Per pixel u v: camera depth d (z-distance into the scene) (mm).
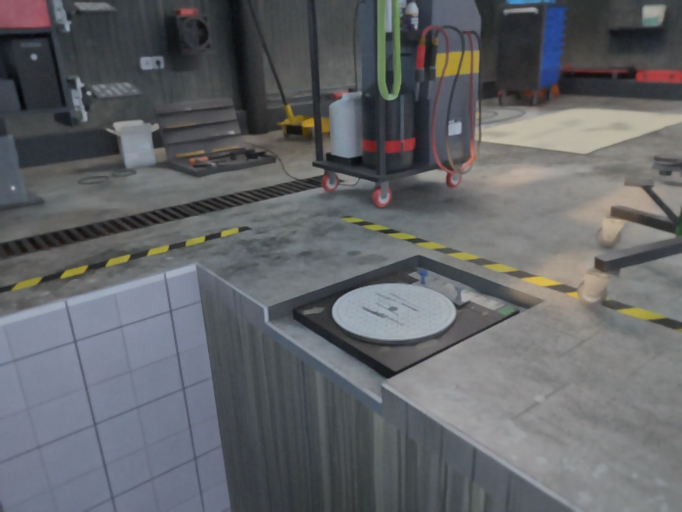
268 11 4769
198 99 4600
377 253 2083
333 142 2824
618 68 6202
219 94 4698
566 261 1939
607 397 1223
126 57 4183
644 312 1573
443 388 1277
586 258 1957
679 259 1915
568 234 2189
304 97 5160
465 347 1440
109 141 4131
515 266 1915
